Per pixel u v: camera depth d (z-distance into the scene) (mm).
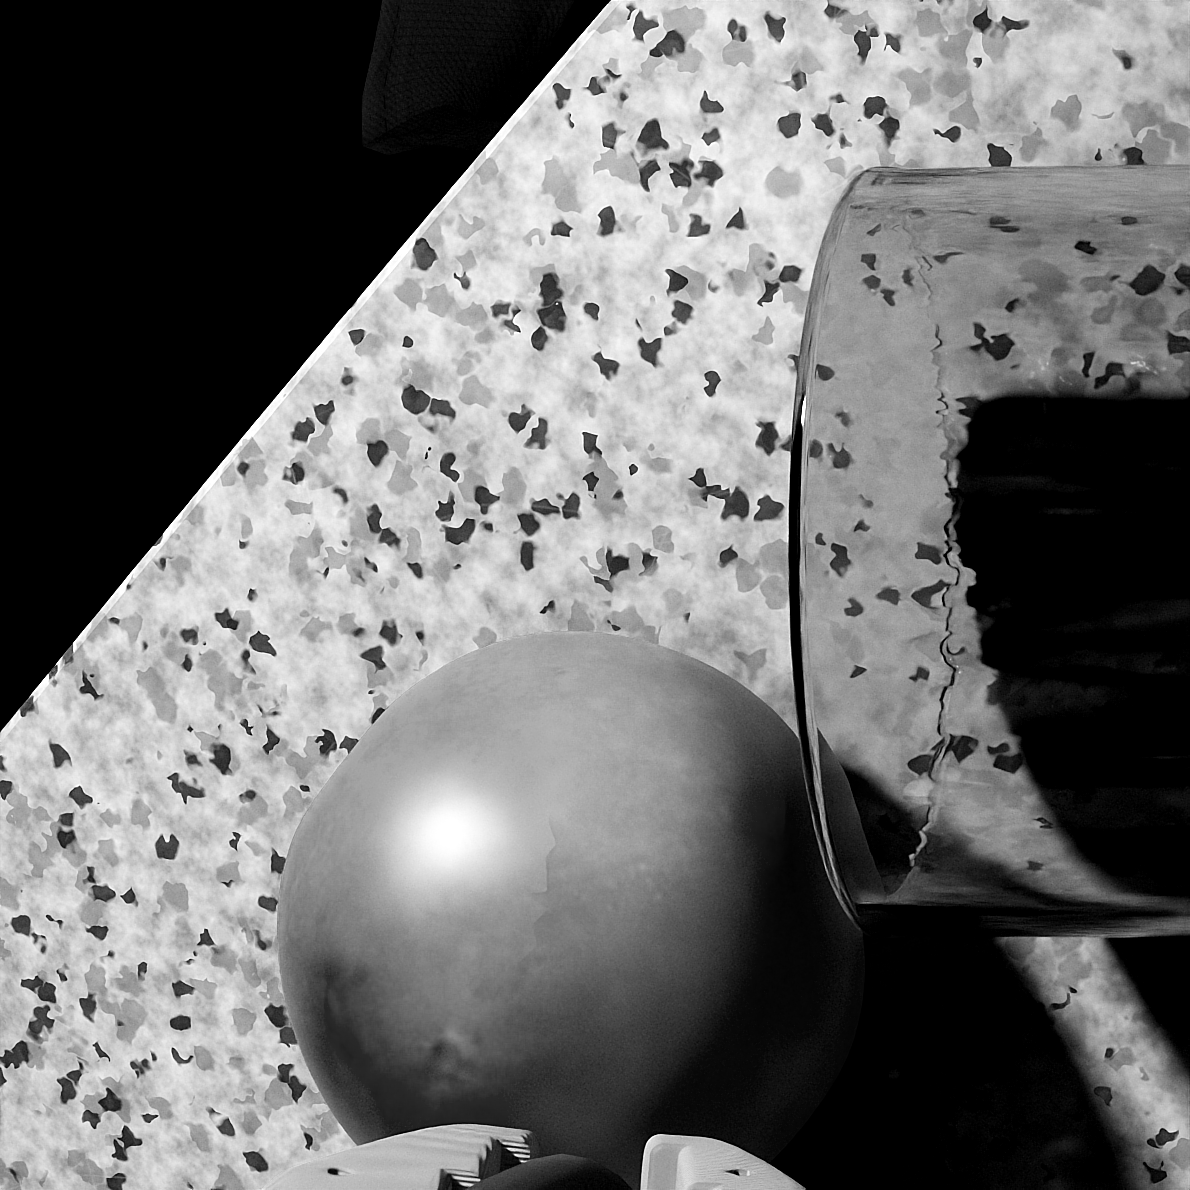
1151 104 224
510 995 207
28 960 286
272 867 272
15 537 1377
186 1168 284
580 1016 206
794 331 240
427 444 256
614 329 247
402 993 210
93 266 1327
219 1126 281
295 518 263
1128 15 224
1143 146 225
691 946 208
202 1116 281
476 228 250
